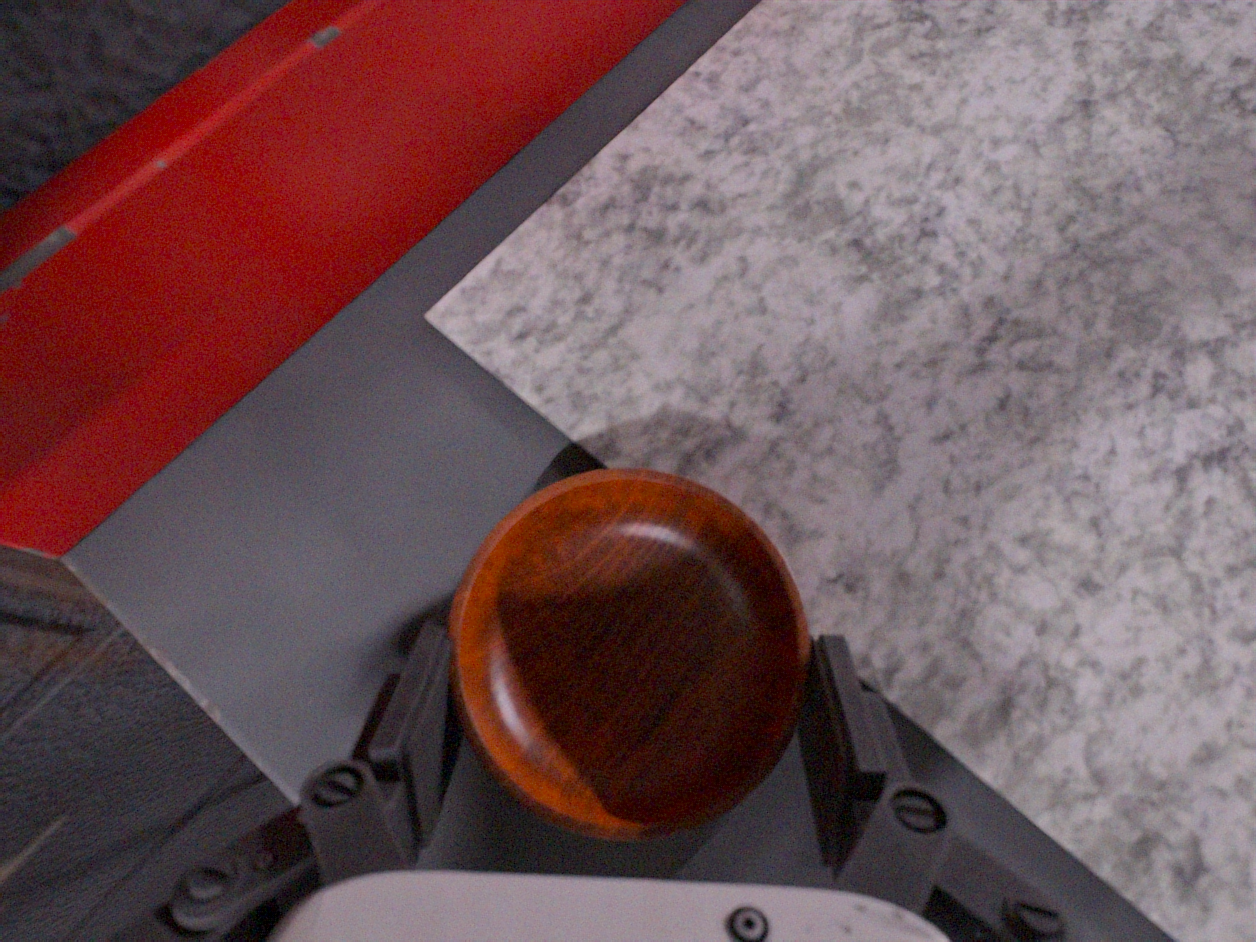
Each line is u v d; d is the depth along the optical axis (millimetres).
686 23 265
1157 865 181
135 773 351
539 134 250
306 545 207
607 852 184
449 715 170
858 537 205
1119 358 223
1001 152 245
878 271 231
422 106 201
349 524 209
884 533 206
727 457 212
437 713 160
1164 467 212
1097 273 232
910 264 232
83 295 161
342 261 215
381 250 224
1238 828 184
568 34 228
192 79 161
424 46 189
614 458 212
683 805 170
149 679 309
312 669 197
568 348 222
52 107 149
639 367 221
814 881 182
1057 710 192
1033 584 202
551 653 191
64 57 145
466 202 242
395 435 217
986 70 256
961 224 237
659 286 229
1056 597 201
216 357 201
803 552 204
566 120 252
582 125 252
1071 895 182
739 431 215
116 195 153
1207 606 200
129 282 167
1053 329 226
